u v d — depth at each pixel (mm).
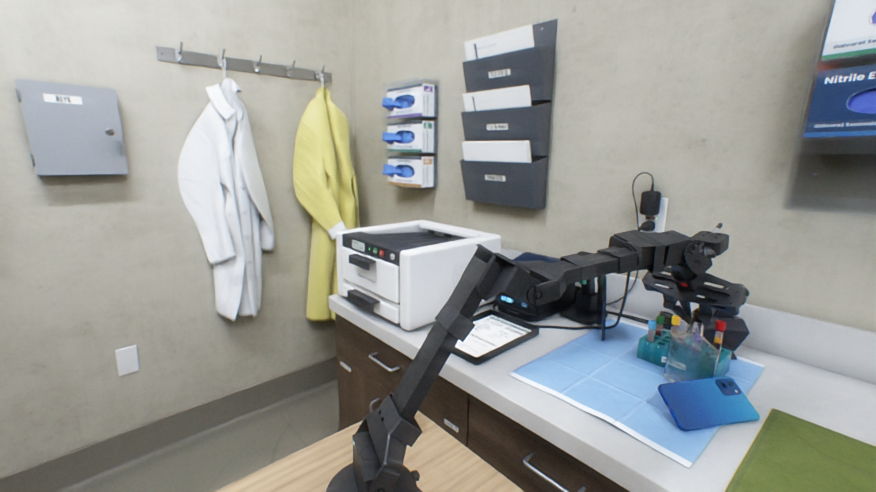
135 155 1595
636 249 608
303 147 1938
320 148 1902
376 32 1946
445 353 522
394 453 500
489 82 1397
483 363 886
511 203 1412
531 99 1301
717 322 829
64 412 1587
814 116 807
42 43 1393
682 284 701
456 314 519
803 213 891
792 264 914
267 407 2120
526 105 1278
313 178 1896
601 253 623
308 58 1978
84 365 1600
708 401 709
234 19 1744
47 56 1404
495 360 899
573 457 698
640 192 1133
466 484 663
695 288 696
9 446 1508
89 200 1528
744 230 969
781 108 896
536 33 1306
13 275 1435
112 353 1651
